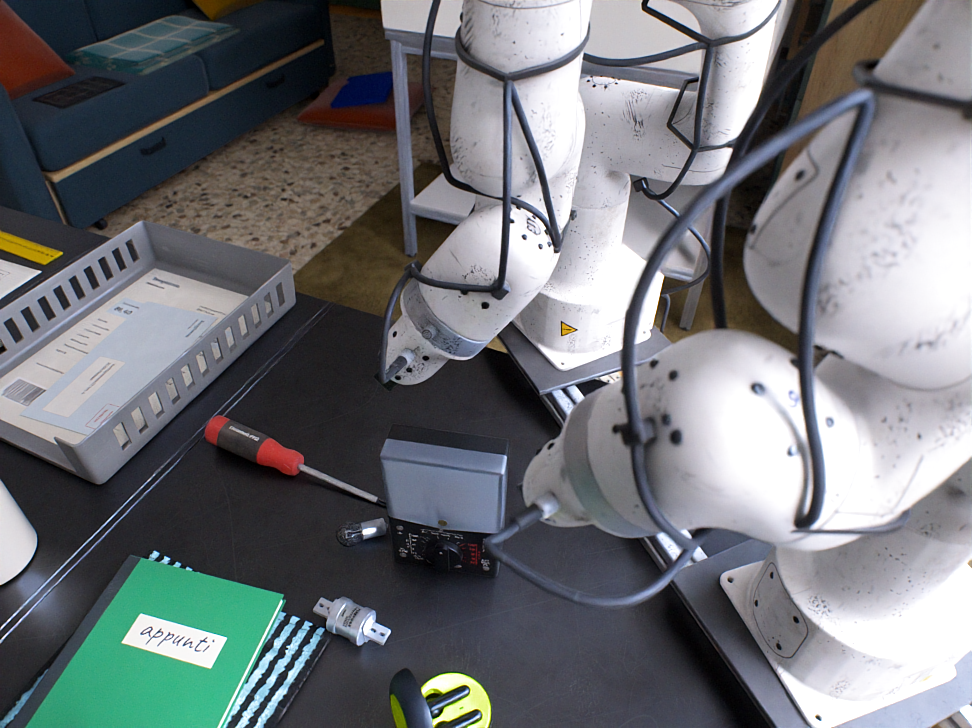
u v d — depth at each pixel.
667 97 0.588
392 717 0.508
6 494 0.573
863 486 0.269
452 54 1.842
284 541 0.623
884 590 0.421
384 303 2.163
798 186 0.230
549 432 0.725
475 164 0.431
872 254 0.211
